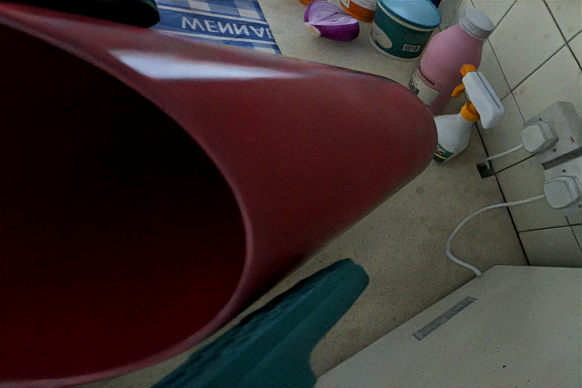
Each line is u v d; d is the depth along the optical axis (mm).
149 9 51
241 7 331
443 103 429
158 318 52
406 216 352
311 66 72
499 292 274
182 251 69
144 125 72
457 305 277
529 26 384
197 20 294
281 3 374
